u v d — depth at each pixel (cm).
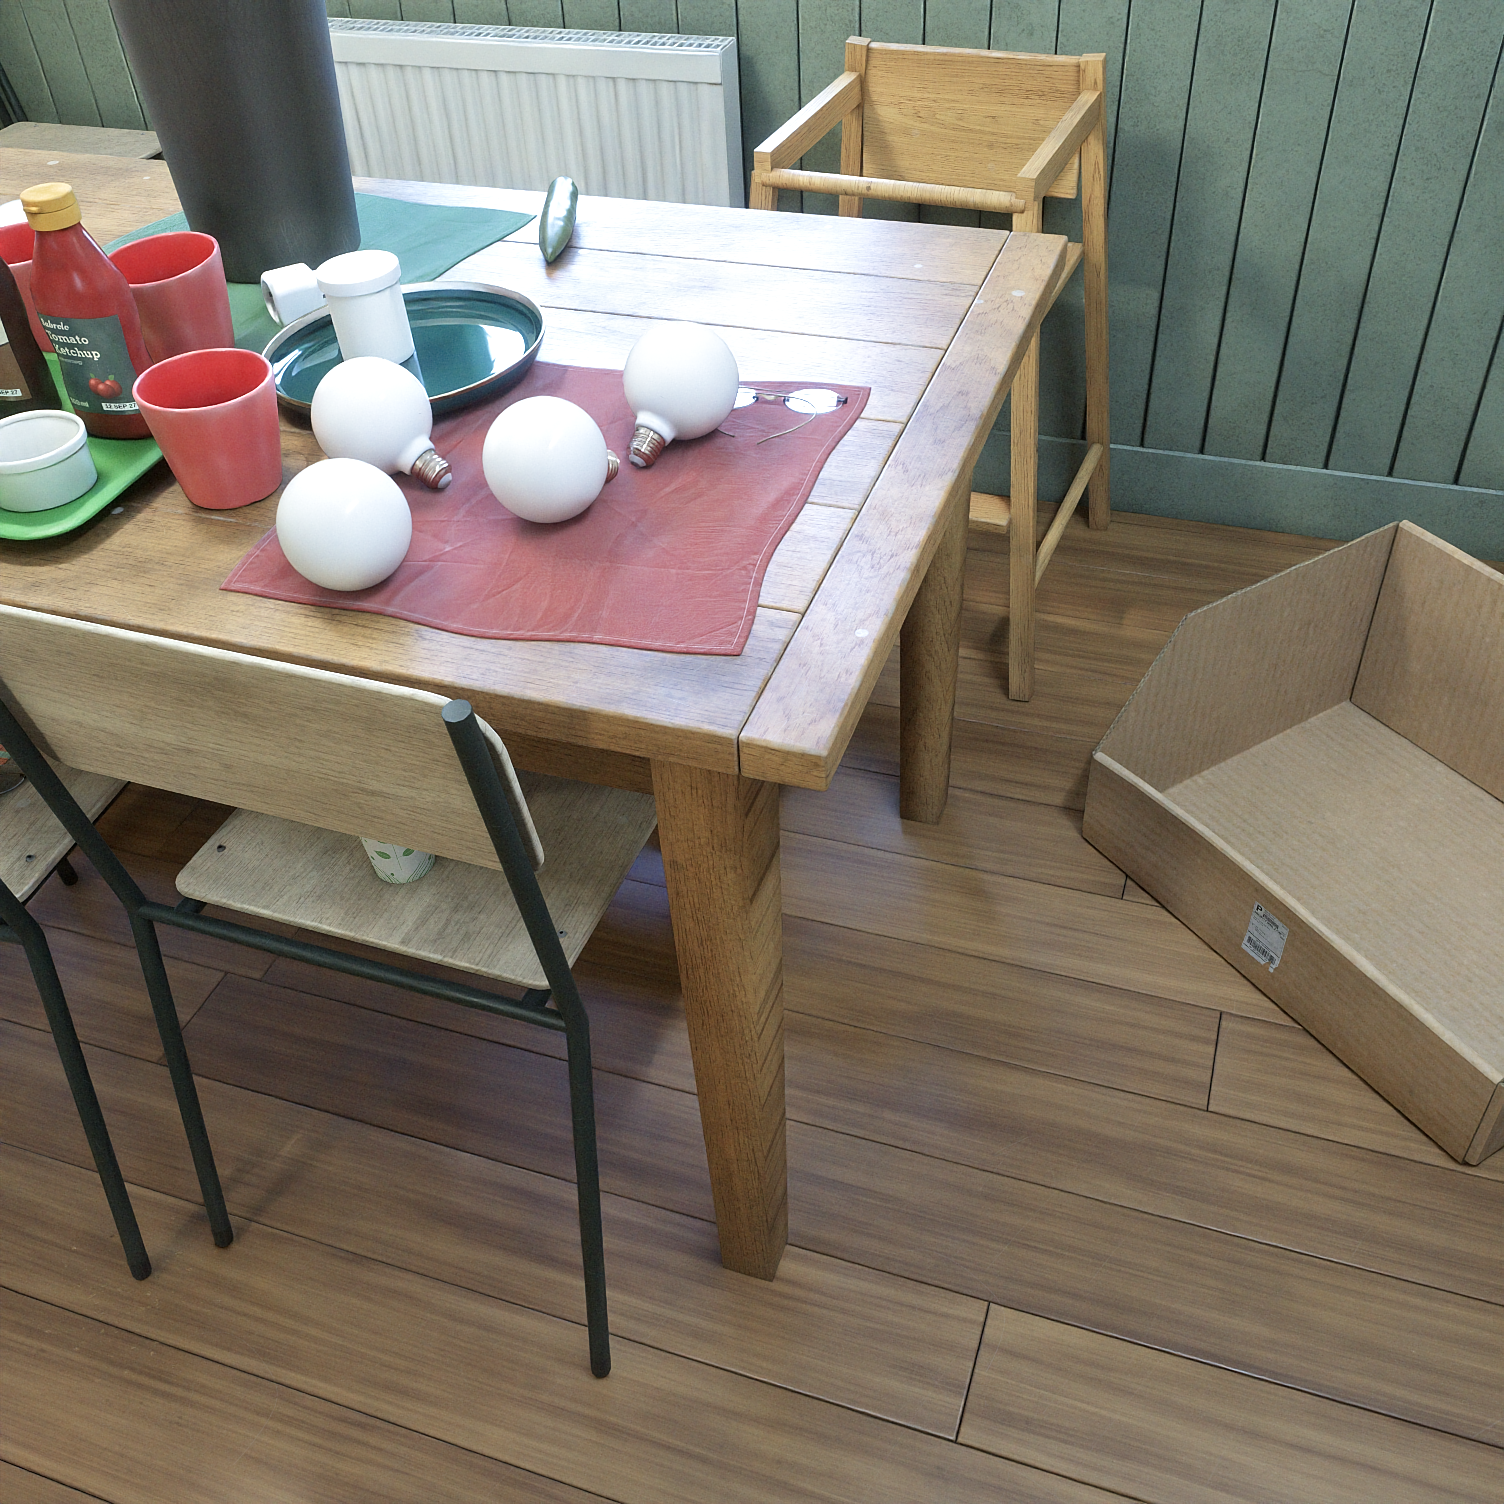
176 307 133.5
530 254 156.5
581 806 136.5
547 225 154.4
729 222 160.5
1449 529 236.9
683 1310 147.6
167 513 120.0
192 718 105.7
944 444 122.2
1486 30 193.6
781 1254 151.3
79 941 189.7
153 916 131.0
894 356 134.6
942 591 173.3
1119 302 232.2
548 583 109.6
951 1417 138.3
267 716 101.9
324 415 116.5
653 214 163.3
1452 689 195.3
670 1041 173.0
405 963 184.2
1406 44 197.5
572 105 231.5
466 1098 168.3
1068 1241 151.2
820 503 116.4
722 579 108.8
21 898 131.7
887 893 189.2
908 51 206.6
